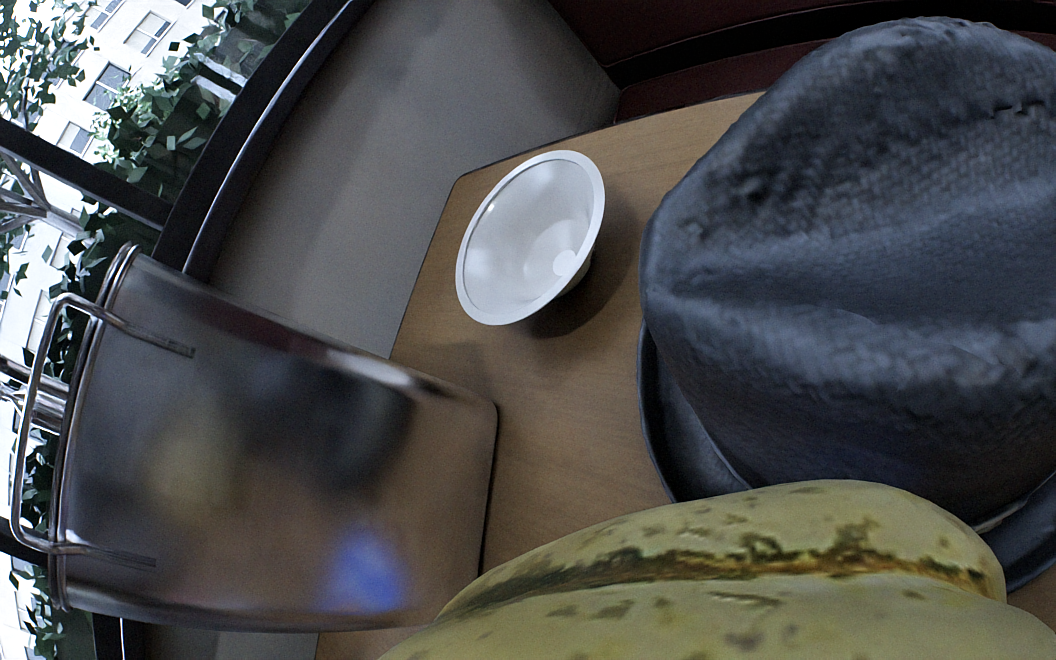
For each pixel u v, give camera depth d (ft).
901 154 0.259
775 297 0.278
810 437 0.292
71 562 0.273
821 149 0.299
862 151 0.279
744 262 0.341
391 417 0.734
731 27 1.800
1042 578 0.197
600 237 0.952
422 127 1.656
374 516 0.672
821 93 0.281
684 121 0.893
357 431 0.677
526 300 0.892
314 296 1.401
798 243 0.321
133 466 0.386
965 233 0.217
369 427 0.696
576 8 2.043
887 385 0.197
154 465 0.411
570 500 0.769
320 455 0.617
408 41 1.543
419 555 0.726
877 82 0.247
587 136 1.118
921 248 0.246
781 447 0.336
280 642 1.257
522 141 2.079
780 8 1.536
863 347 0.211
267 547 0.516
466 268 1.001
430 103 1.668
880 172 0.275
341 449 0.648
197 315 0.492
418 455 0.766
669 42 2.073
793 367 0.251
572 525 0.745
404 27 1.517
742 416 0.350
